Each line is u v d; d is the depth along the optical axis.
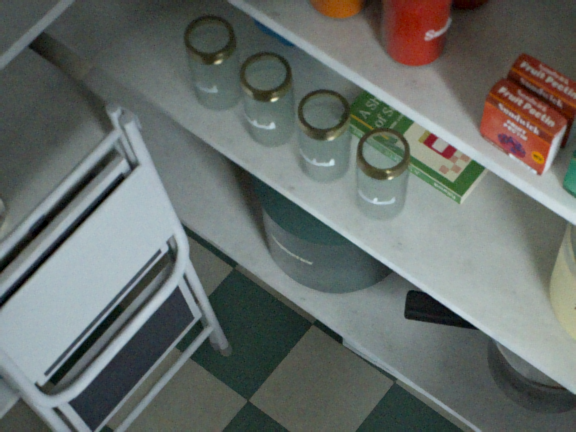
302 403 2.298
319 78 1.659
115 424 2.276
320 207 1.577
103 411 2.027
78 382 1.876
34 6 1.405
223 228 1.993
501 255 1.553
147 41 1.680
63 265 1.668
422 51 1.179
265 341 2.348
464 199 1.584
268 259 1.972
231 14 1.700
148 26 1.690
